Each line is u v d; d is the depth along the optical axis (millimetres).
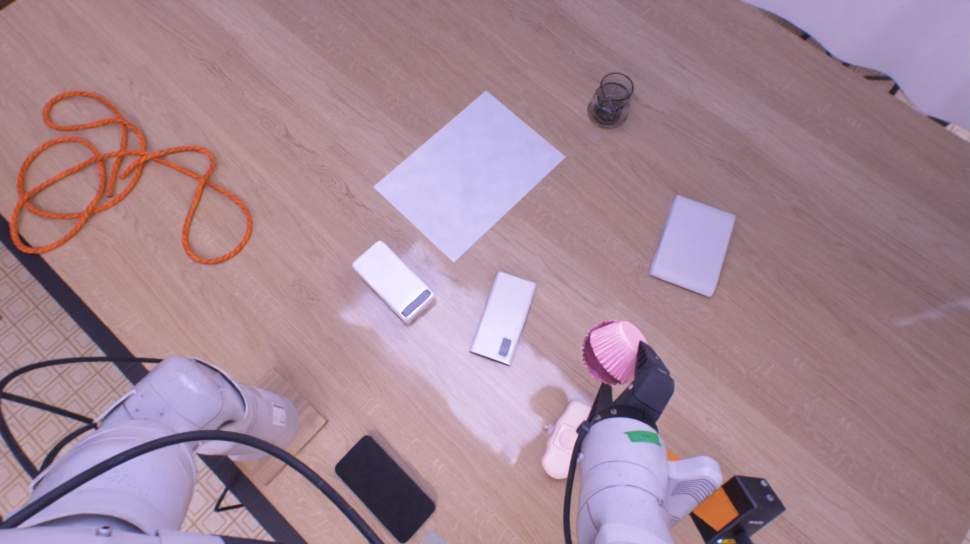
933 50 1025
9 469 1595
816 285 970
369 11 1152
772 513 504
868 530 844
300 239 984
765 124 1076
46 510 319
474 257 977
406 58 1115
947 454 881
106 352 916
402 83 1095
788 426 891
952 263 987
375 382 904
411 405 893
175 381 564
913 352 934
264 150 1041
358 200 1010
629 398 519
